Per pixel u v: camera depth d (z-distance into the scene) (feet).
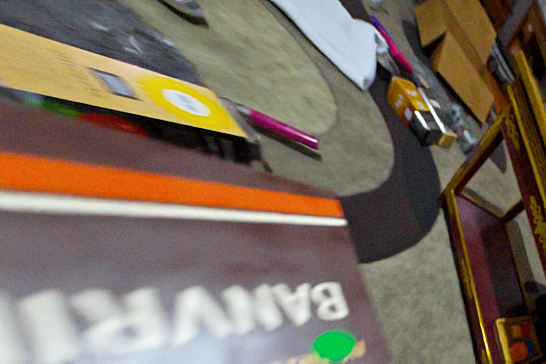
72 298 0.275
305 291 0.472
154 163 0.355
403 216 2.372
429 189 2.885
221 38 1.509
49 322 0.261
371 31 2.420
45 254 0.269
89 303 0.283
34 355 0.250
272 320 0.418
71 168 0.297
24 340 0.248
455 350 2.397
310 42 2.082
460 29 4.318
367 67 2.479
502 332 2.689
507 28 6.955
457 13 4.136
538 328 4.398
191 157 0.390
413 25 3.955
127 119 0.931
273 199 0.471
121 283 0.305
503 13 4.502
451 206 2.698
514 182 6.089
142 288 0.317
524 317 3.100
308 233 0.507
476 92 4.483
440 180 3.157
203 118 1.097
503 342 2.640
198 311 0.351
